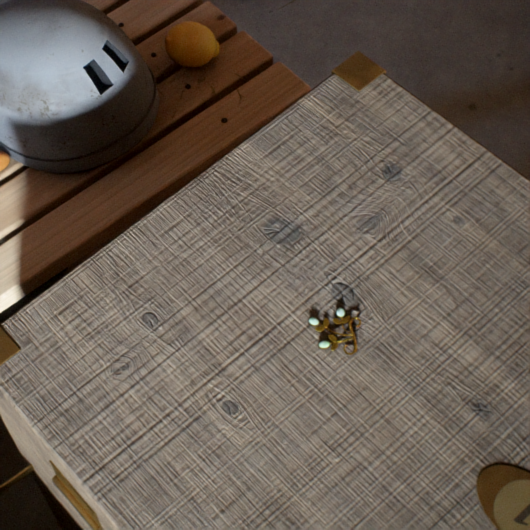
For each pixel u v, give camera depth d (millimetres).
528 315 1049
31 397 1068
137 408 1047
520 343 1034
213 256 1131
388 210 1135
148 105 1440
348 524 959
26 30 1391
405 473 978
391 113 1205
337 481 983
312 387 1037
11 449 1741
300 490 982
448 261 1093
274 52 2134
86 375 1074
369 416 1013
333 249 1118
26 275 1381
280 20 2179
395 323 1063
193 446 1019
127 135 1422
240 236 1141
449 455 982
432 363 1034
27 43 1379
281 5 2201
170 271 1128
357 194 1151
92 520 1079
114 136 1416
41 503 1684
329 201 1151
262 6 2206
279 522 968
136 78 1416
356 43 2121
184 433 1027
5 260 1397
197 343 1078
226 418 1030
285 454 1003
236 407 1035
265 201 1161
